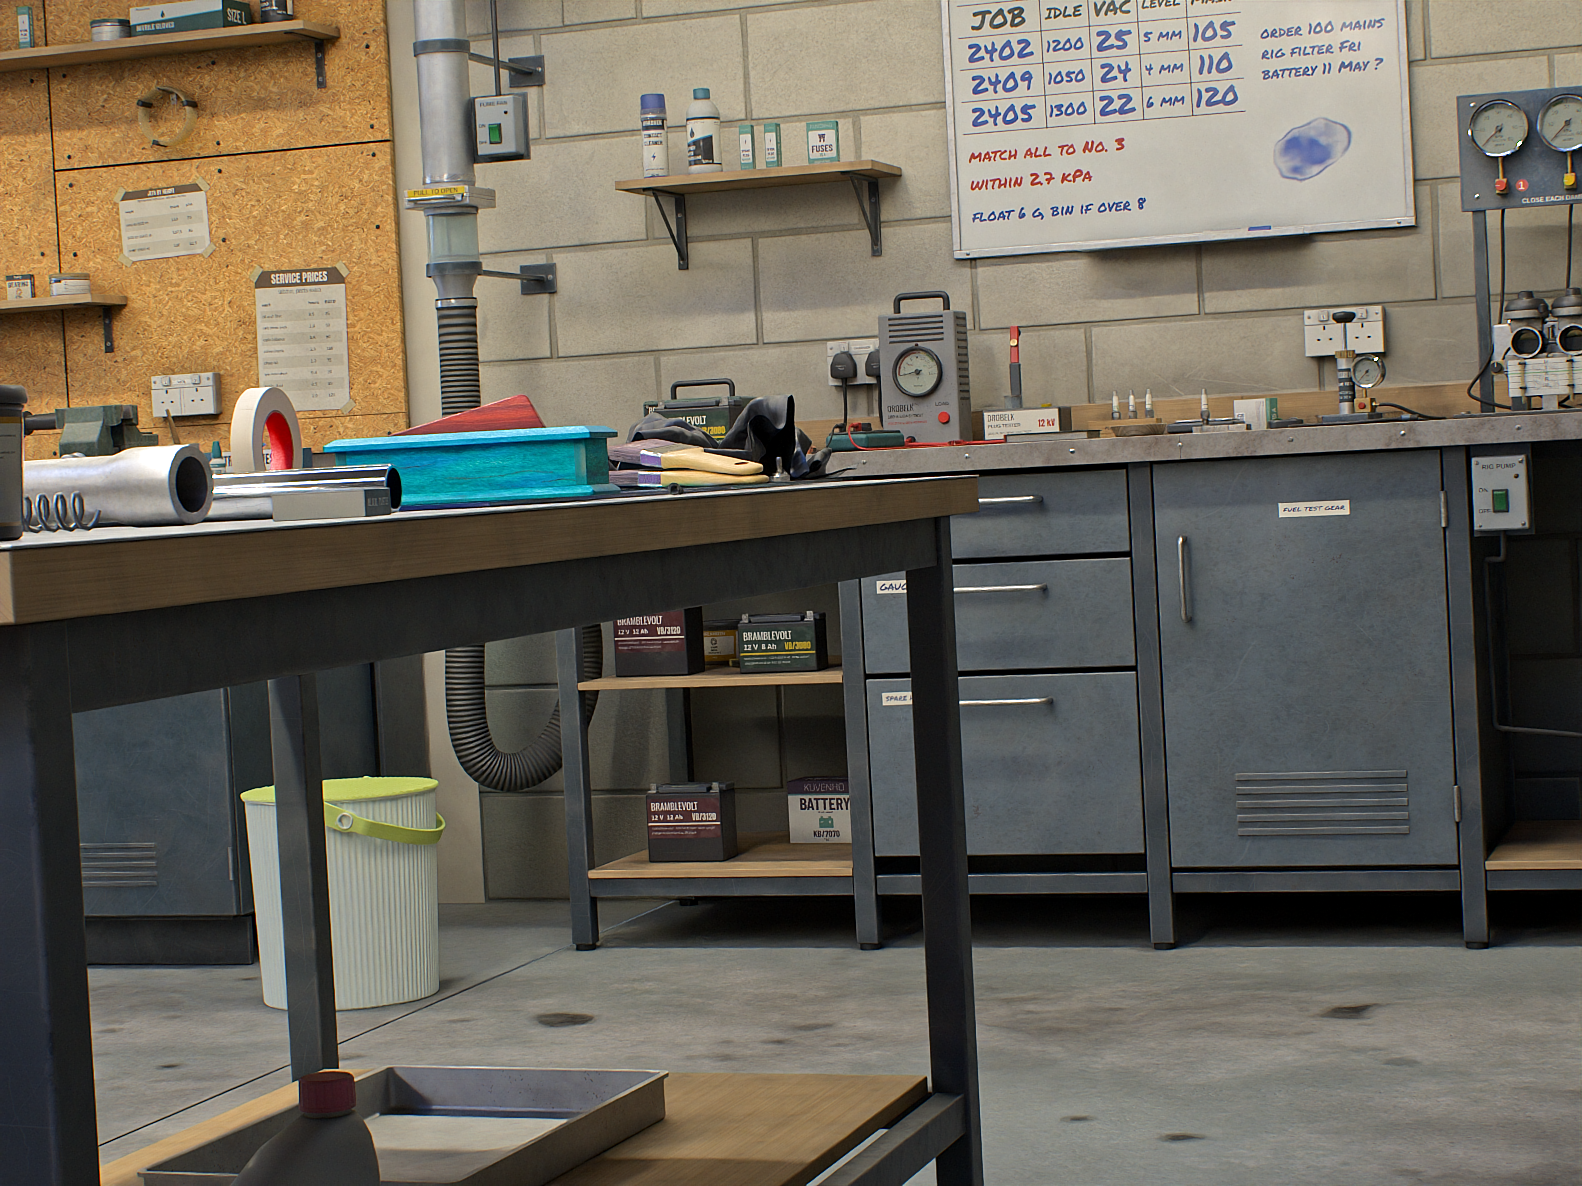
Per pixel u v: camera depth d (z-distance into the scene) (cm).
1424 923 562.2
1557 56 580.0
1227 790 542.6
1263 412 586.4
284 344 660.5
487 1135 296.4
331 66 653.9
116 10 669.0
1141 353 607.3
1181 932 566.6
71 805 156.6
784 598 632.7
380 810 529.4
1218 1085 429.5
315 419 659.3
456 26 600.5
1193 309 603.7
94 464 210.3
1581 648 584.3
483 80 647.4
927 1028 484.2
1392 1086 422.8
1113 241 599.8
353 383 656.1
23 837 153.9
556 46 641.9
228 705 580.7
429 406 654.9
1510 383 538.1
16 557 149.1
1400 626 531.9
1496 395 583.6
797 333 628.9
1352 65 590.5
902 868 583.6
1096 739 549.4
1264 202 597.0
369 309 654.1
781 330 629.9
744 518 249.8
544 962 570.8
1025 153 611.0
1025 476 551.0
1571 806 586.3
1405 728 532.5
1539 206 562.5
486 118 598.9
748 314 632.0
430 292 653.4
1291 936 555.4
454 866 658.6
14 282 669.7
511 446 235.2
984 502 549.5
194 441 668.5
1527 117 562.2
